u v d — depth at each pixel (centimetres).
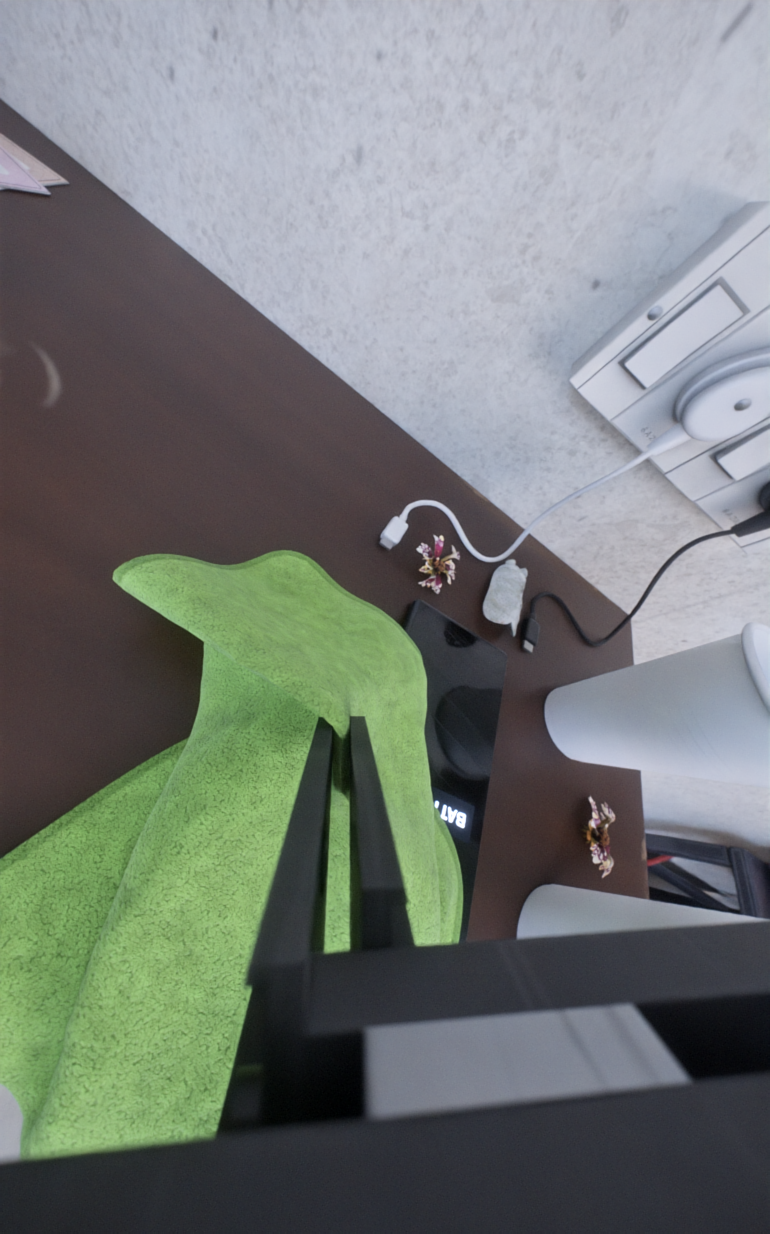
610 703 19.2
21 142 22.0
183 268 24.4
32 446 14.8
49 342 17.2
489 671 20.9
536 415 25.2
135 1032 8.2
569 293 20.0
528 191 17.9
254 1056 5.8
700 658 16.6
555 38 14.6
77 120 22.5
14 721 11.1
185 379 20.3
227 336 23.6
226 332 23.7
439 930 10.9
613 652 30.4
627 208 17.1
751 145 14.8
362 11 15.8
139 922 8.6
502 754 19.9
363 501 23.2
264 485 19.8
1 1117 51.7
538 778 20.4
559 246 18.8
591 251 18.6
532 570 29.7
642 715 17.6
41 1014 9.0
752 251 14.6
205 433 19.4
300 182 20.8
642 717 17.5
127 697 12.7
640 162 16.0
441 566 22.6
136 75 20.0
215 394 20.9
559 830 19.6
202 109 20.0
